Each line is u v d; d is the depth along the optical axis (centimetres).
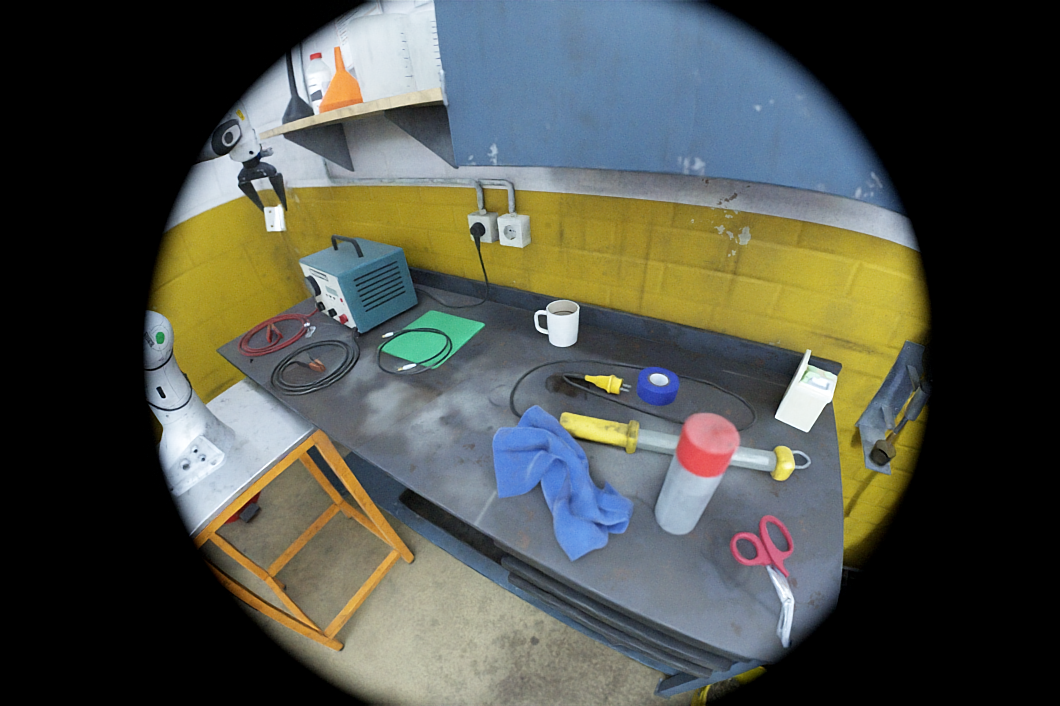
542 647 102.2
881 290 57.1
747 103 32.6
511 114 46.1
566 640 103.6
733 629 37.4
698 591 41.8
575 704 87.8
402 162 98.2
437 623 108.8
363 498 96.1
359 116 76.5
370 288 92.5
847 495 84.9
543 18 36.7
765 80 30.3
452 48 44.0
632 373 77.8
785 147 33.1
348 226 129.2
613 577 44.3
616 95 38.6
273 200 148.0
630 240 78.6
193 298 133.5
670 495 44.8
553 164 47.5
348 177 113.5
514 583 67.1
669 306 83.0
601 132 42.0
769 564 42.8
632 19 32.7
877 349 62.9
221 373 152.9
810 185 33.9
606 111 40.2
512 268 100.7
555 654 100.3
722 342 78.0
